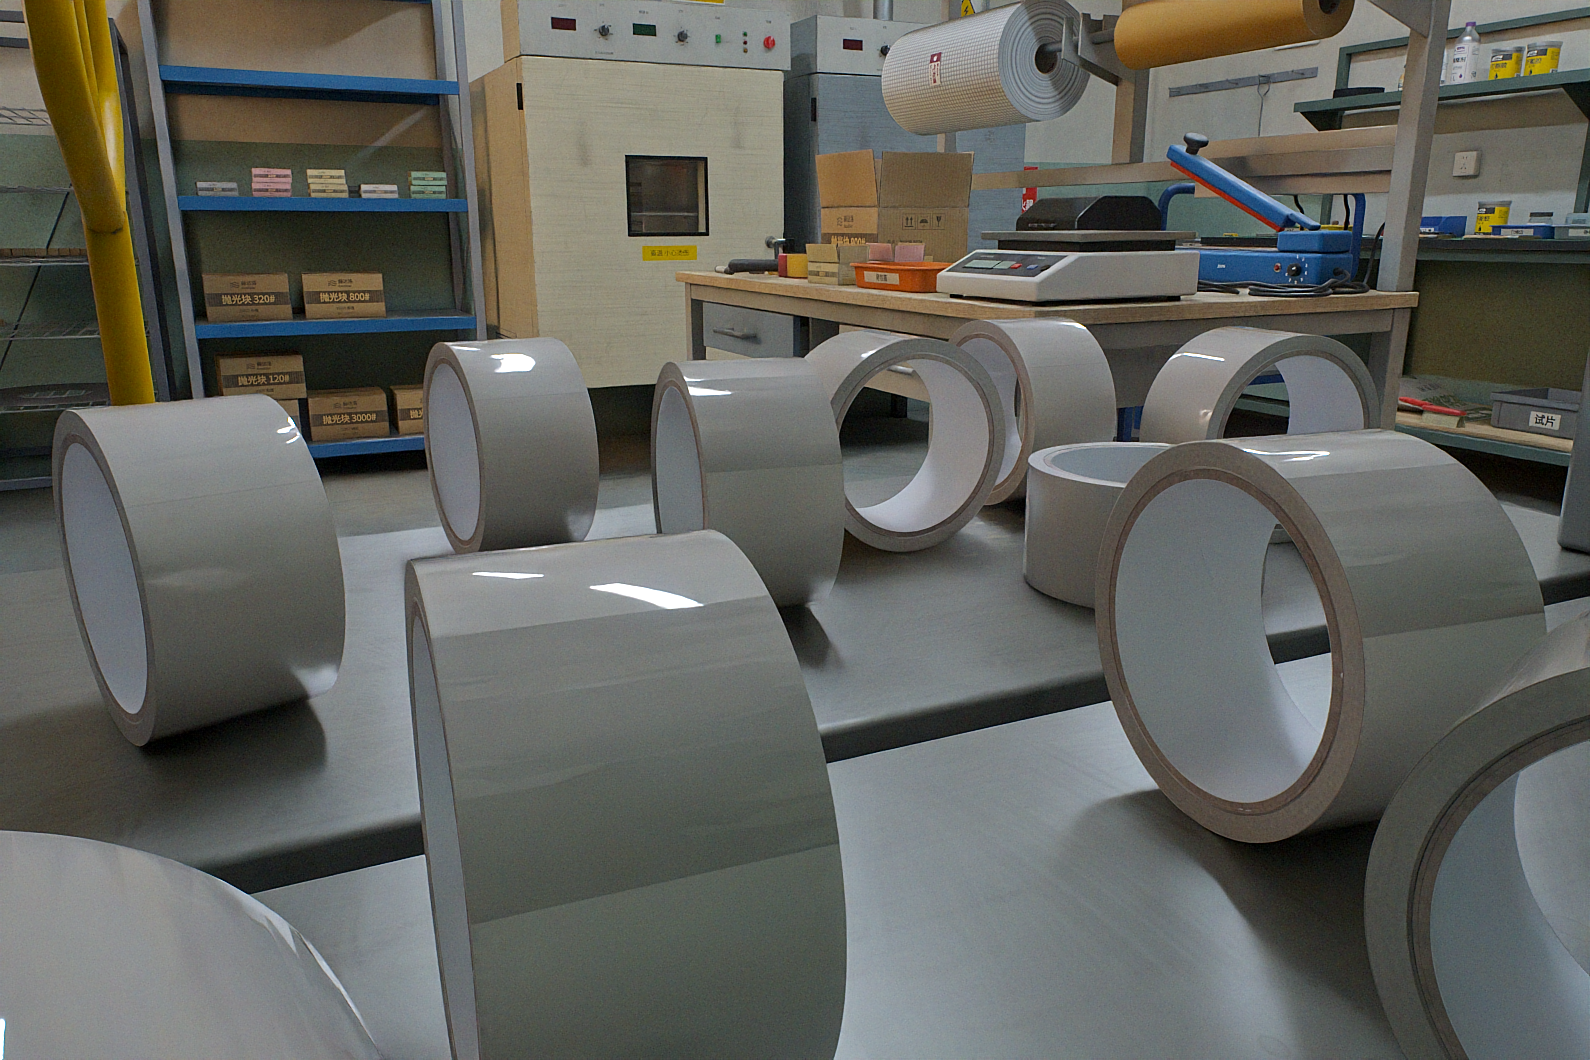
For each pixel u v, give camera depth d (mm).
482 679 150
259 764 318
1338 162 2070
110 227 988
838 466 395
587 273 3932
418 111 4520
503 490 467
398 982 227
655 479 463
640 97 3878
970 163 2569
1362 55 4931
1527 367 4453
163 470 300
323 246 4482
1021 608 444
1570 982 198
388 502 3953
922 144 4372
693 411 390
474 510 532
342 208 4069
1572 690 153
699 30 3925
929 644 406
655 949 146
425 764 216
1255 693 318
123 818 290
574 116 3799
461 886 216
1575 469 513
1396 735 238
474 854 140
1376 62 4877
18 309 4111
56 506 350
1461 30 4503
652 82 3884
